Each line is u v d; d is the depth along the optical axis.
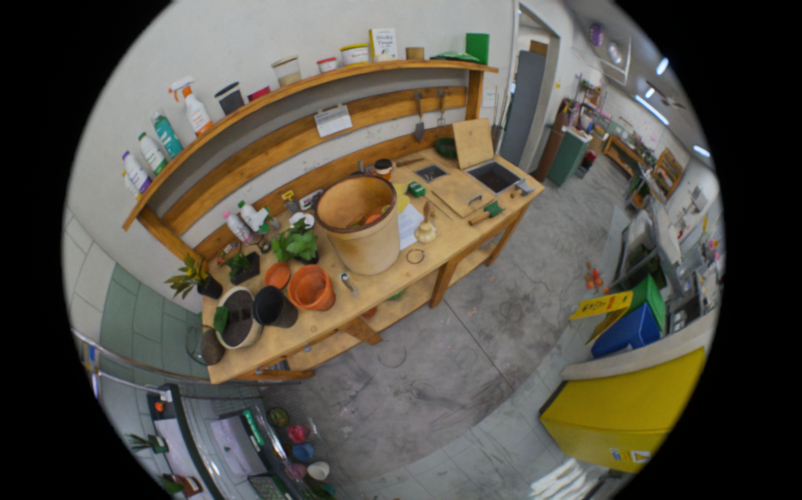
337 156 0.840
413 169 0.941
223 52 0.208
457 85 0.810
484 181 0.958
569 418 0.474
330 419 0.963
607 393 0.357
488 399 0.960
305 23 0.291
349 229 0.424
